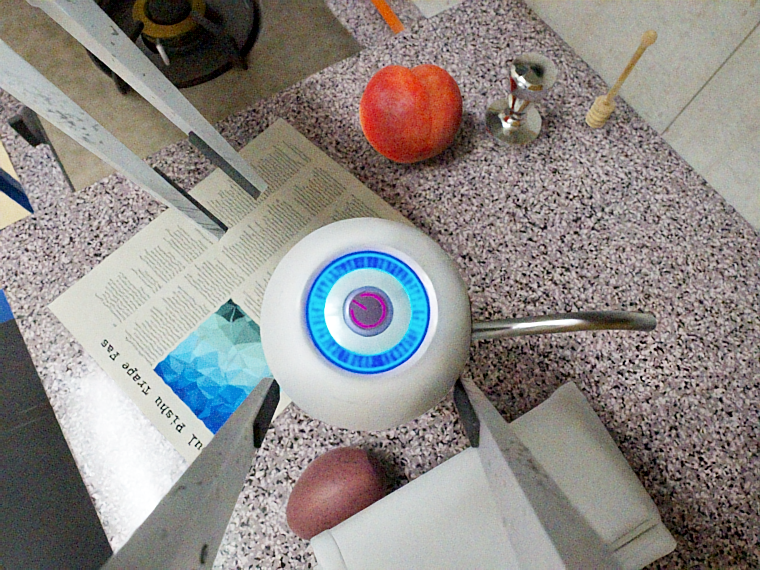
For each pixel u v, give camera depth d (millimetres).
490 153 488
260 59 594
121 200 465
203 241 450
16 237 450
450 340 141
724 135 444
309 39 606
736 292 440
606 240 456
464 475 328
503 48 535
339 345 137
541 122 486
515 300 435
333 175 476
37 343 417
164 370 409
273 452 389
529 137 479
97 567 877
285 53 598
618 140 495
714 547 369
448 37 539
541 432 353
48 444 948
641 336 425
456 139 493
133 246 448
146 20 589
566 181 478
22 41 600
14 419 963
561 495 101
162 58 611
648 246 455
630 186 477
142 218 459
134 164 164
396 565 300
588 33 512
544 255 450
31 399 976
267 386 161
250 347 416
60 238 451
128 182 472
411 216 463
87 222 457
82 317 424
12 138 658
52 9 162
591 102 511
